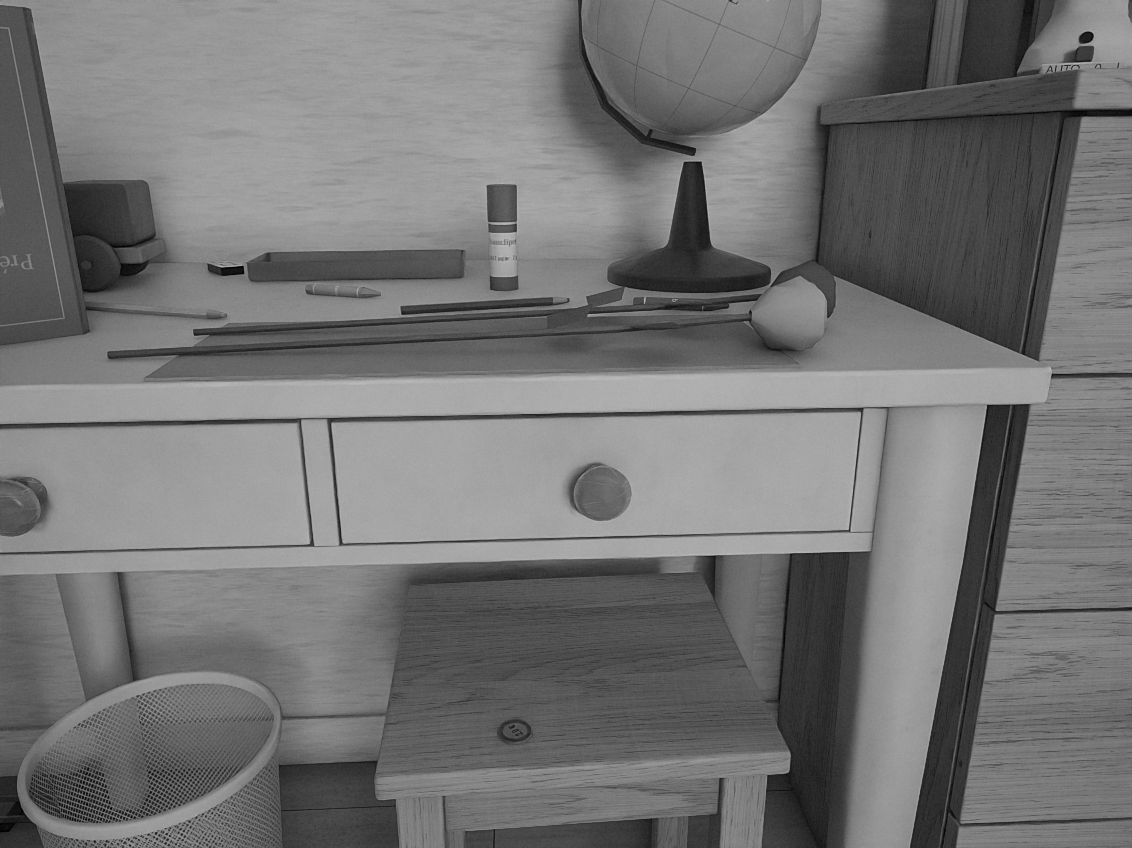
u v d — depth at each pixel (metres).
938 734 0.699
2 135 0.522
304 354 0.511
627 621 0.793
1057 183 0.533
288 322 0.603
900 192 0.748
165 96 0.883
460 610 0.813
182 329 0.591
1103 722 0.647
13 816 1.036
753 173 0.937
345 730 1.122
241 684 0.884
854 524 0.550
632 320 0.605
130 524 0.522
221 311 0.654
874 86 0.915
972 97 0.605
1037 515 0.590
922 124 0.705
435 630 0.779
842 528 0.548
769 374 0.474
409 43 0.879
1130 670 0.634
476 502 0.529
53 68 0.870
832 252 0.913
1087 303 0.545
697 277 0.724
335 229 0.933
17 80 0.521
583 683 0.702
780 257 0.946
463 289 0.749
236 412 0.465
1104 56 0.554
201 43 0.870
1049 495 0.586
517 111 0.905
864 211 0.827
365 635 1.089
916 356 0.508
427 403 0.469
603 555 0.547
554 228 0.944
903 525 0.534
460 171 0.920
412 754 0.622
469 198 0.930
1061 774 0.660
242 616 1.072
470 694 0.689
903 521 0.533
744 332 0.565
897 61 0.909
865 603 0.571
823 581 0.961
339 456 0.516
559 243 0.949
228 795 0.735
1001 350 0.521
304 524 0.528
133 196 0.754
